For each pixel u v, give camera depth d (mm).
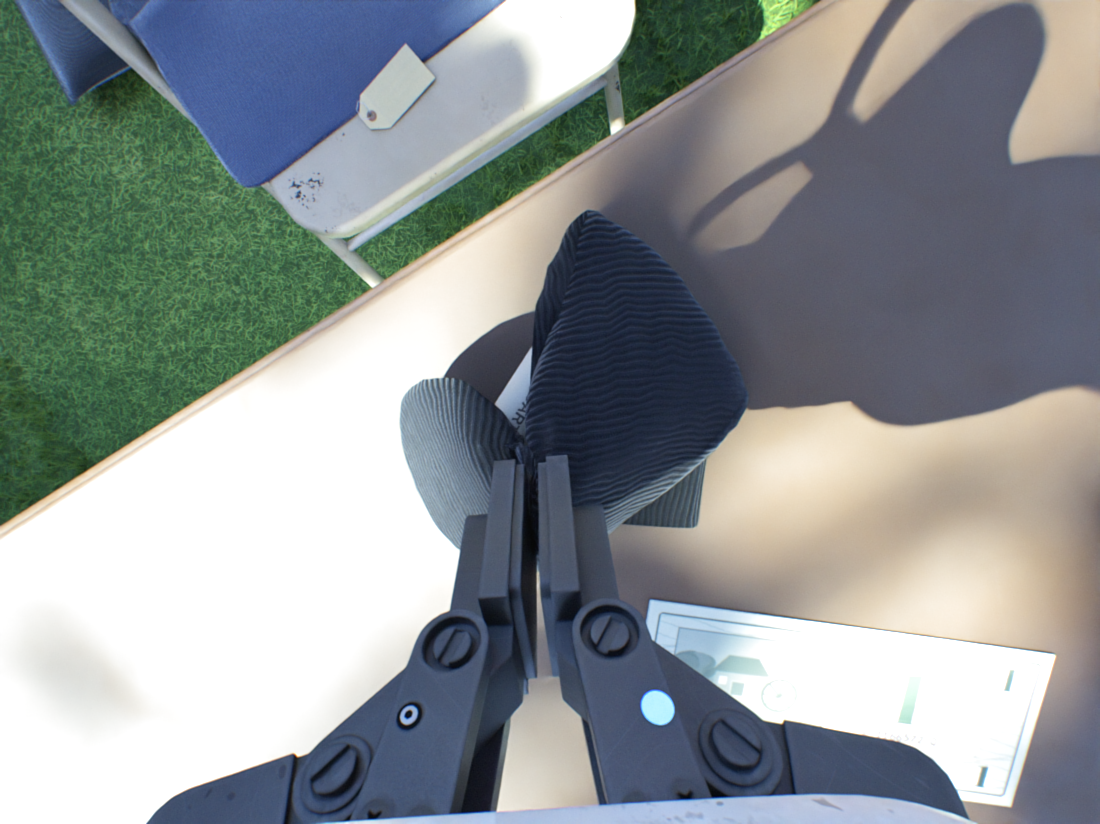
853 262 162
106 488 179
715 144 158
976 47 152
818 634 178
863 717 182
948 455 169
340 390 172
